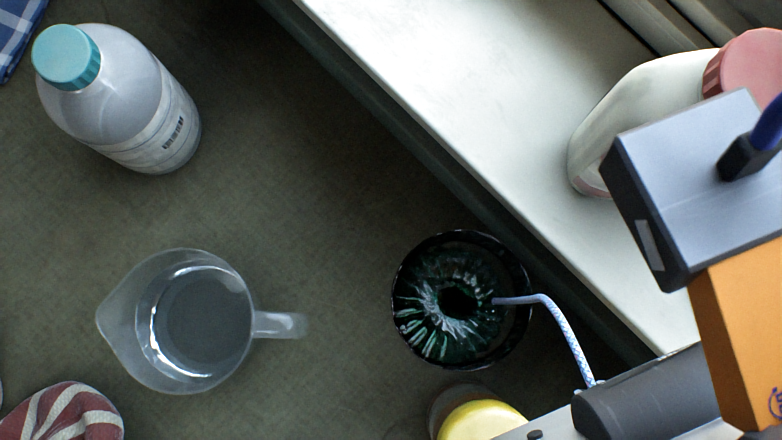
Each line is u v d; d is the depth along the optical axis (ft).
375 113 2.610
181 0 2.717
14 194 2.670
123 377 2.620
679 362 1.191
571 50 2.025
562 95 2.016
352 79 2.493
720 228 0.895
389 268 2.641
